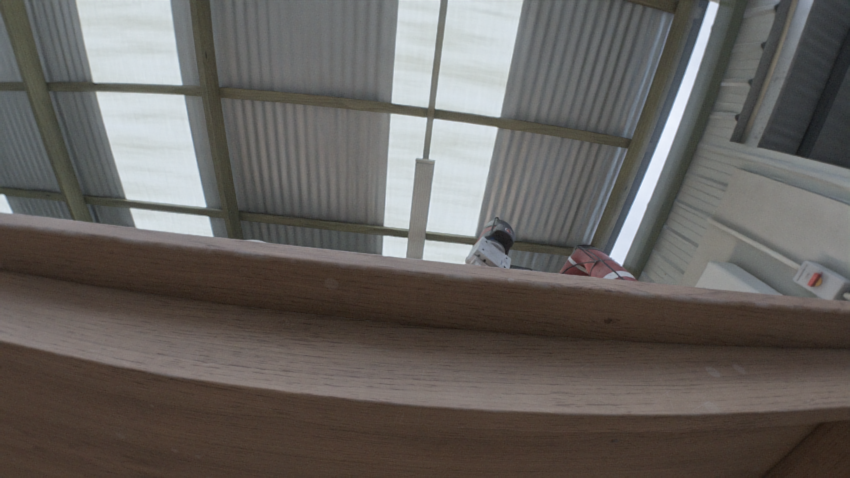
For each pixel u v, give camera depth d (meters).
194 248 0.238
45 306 0.218
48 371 0.310
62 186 2.137
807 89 1.820
